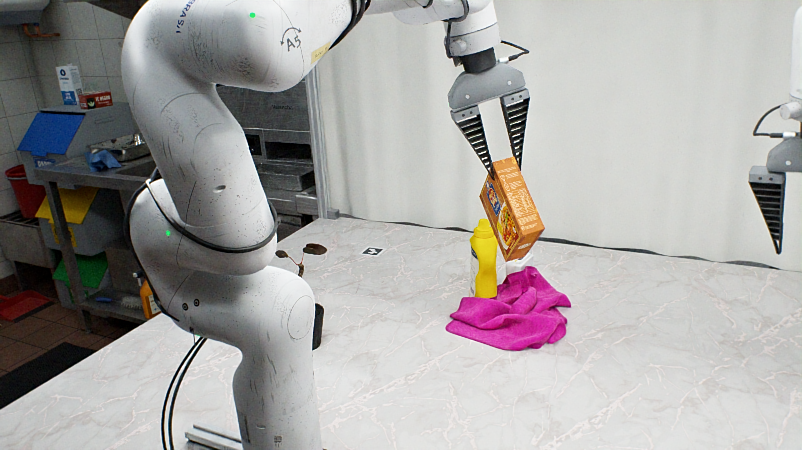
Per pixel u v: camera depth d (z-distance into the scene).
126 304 3.016
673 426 0.920
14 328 3.216
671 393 0.994
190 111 0.537
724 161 1.376
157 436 0.955
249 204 0.584
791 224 1.359
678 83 1.367
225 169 0.553
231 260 0.598
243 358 0.666
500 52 1.520
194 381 1.091
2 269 3.575
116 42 3.262
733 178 1.381
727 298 1.282
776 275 1.371
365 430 0.945
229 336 0.660
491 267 1.233
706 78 1.347
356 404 1.007
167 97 0.532
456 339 1.181
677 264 1.449
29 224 3.334
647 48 1.380
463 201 1.706
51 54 3.517
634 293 1.323
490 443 0.904
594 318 1.231
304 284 0.673
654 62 1.385
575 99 1.488
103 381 1.105
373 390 1.040
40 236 3.317
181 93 0.540
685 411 0.951
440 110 1.637
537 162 1.578
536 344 1.139
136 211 0.627
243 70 0.490
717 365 1.061
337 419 0.973
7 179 3.542
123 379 1.108
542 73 1.499
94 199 3.128
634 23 1.370
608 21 1.387
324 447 0.913
